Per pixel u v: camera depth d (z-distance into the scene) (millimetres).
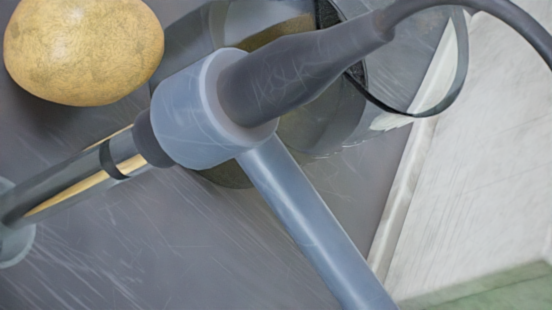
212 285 478
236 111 285
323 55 267
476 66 579
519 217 484
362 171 547
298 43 271
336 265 305
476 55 585
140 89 482
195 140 291
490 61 573
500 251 479
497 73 562
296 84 272
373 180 550
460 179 530
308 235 304
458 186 528
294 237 307
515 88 543
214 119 284
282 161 301
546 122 510
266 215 505
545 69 535
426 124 570
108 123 468
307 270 511
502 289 486
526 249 469
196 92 286
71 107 459
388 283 521
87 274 444
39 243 435
